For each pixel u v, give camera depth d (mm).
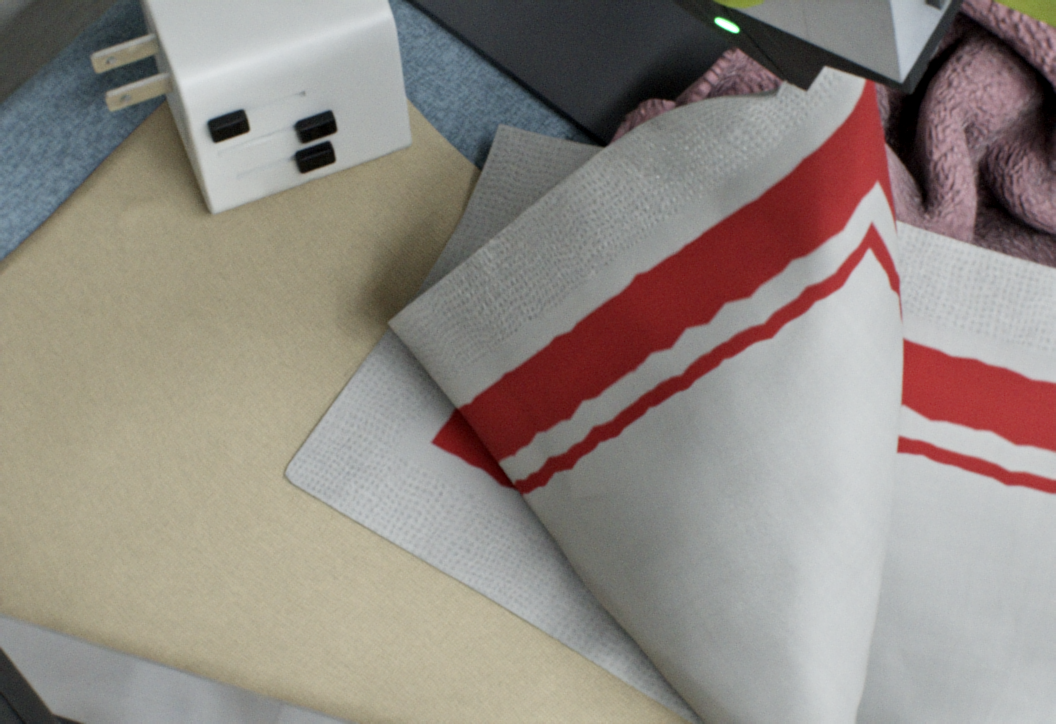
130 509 694
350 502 692
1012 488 653
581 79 746
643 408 624
